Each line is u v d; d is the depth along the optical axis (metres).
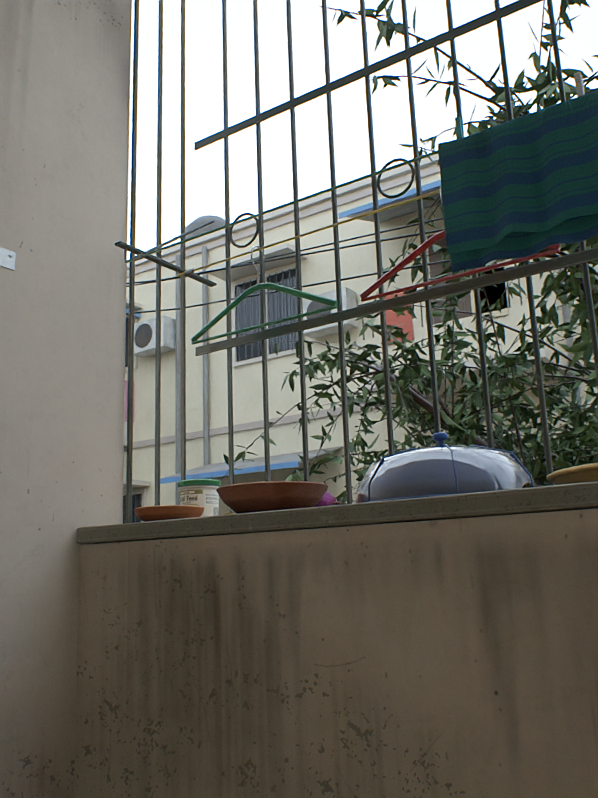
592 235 1.137
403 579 1.150
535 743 1.004
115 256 1.785
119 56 1.903
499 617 1.059
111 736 1.432
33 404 1.526
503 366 3.674
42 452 1.526
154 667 1.400
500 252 1.209
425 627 1.118
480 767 1.039
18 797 1.363
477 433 4.624
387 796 1.107
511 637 1.045
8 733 1.367
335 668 1.190
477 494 1.092
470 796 1.040
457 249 1.237
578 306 3.376
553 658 1.009
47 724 1.437
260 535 1.313
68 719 1.478
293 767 1.202
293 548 1.271
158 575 1.431
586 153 1.135
